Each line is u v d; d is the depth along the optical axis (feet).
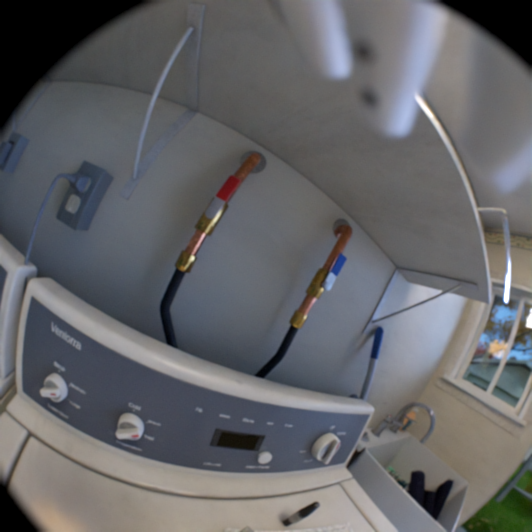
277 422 0.832
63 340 0.360
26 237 0.357
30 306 0.255
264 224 1.110
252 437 0.761
